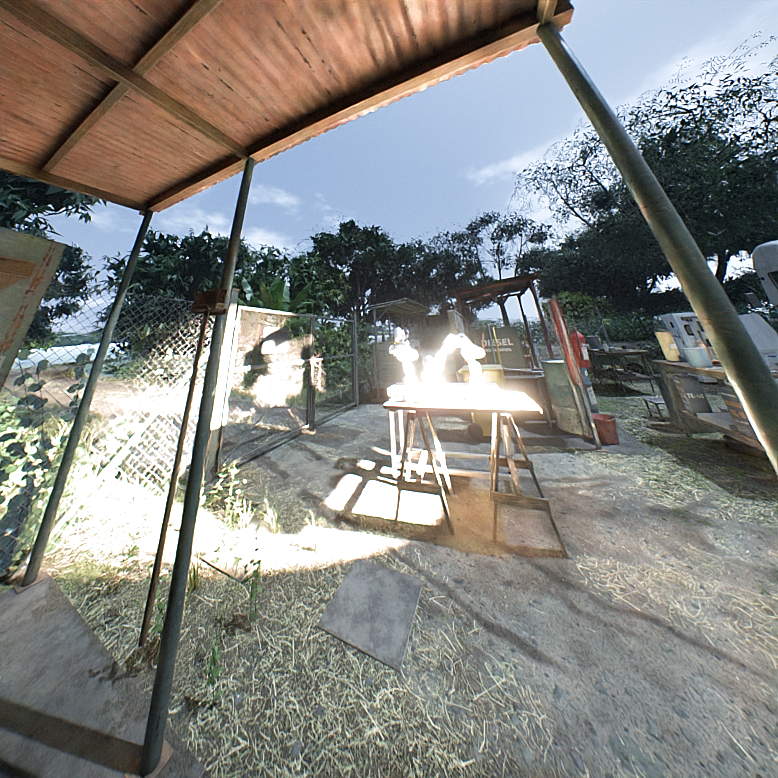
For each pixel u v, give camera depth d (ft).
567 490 6.318
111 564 4.525
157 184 6.685
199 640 3.309
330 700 2.690
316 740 2.390
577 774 2.091
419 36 3.567
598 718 2.418
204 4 2.823
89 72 3.587
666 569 3.954
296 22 3.295
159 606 3.226
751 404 1.432
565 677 2.764
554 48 2.935
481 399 6.235
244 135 5.264
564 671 2.818
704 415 7.819
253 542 5.084
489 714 2.516
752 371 1.446
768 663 2.684
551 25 3.044
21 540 4.449
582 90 2.597
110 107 4.007
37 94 3.859
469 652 3.085
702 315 1.673
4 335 4.255
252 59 3.728
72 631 3.369
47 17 2.691
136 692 2.746
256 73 3.911
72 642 3.234
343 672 2.943
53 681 2.821
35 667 2.949
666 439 8.547
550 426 10.620
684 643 2.962
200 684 2.840
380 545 4.962
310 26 3.321
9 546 4.322
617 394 14.900
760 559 3.933
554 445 8.927
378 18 3.295
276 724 2.508
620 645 3.015
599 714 2.446
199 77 3.912
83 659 3.048
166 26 3.132
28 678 2.840
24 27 2.958
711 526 4.714
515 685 2.732
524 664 2.918
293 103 4.595
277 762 2.253
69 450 4.850
